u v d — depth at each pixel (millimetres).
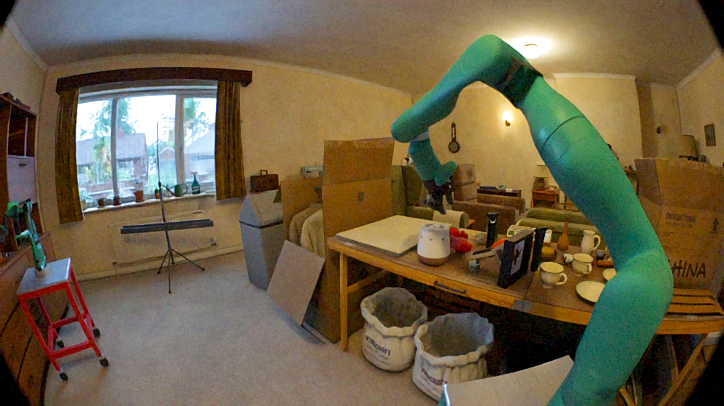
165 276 2008
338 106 3846
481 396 306
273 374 1051
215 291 1886
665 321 179
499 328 1314
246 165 2928
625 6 653
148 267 2074
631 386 257
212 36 1928
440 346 1146
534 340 1099
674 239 268
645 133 1853
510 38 2057
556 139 227
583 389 121
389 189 1567
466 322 1019
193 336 1240
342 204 1310
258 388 930
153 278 1914
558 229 937
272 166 3182
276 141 3186
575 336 808
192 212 2433
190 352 1081
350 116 4038
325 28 2180
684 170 225
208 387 851
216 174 2524
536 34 1802
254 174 3015
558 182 239
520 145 3677
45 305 513
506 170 3935
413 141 683
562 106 227
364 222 1436
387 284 1648
